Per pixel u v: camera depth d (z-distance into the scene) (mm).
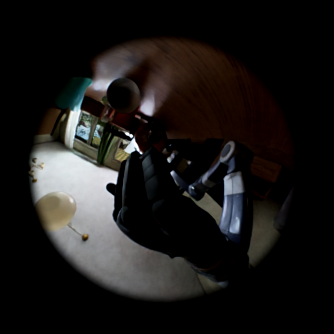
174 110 115
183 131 194
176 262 559
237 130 58
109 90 52
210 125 94
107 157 1812
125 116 149
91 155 1538
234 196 84
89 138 1339
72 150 1012
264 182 290
